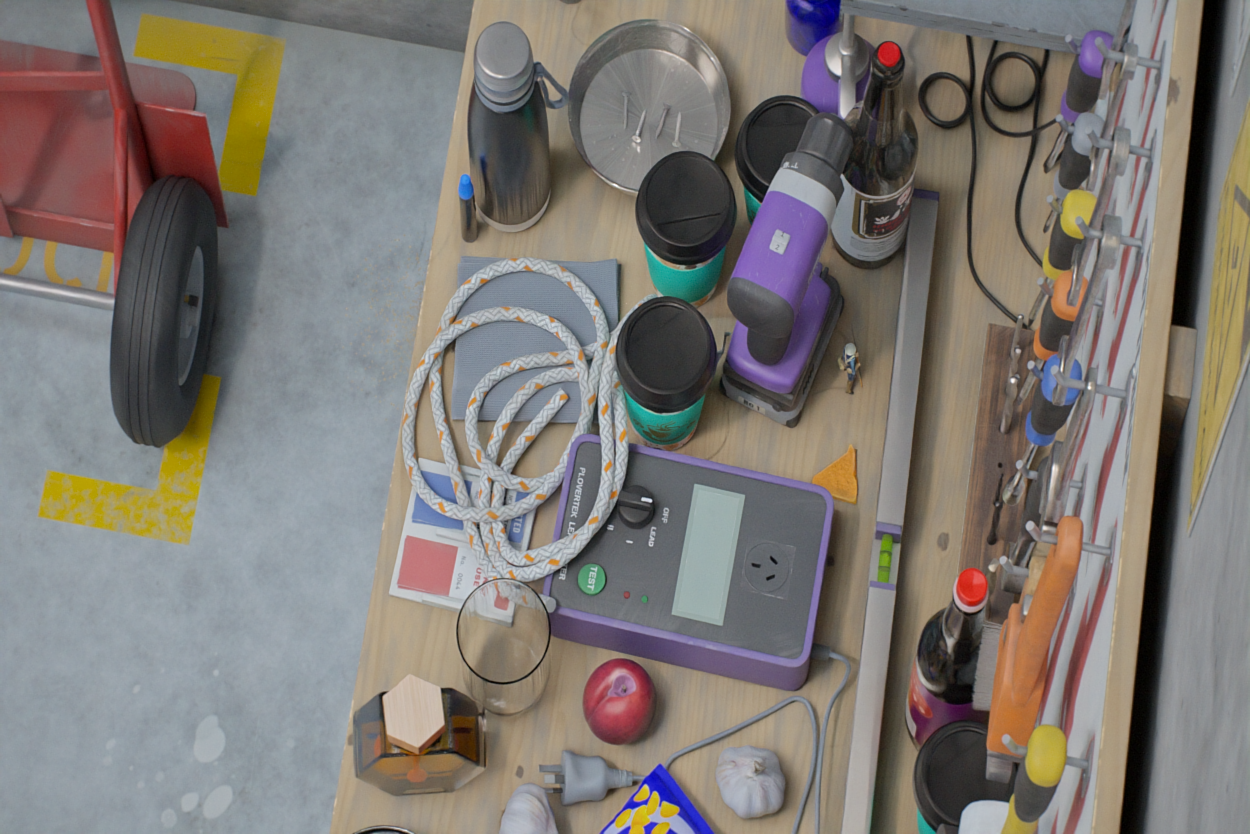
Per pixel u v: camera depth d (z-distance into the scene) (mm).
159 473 4194
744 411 3241
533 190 3239
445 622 3179
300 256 4282
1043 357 2872
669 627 3114
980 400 3204
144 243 4001
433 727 3020
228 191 4310
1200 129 2557
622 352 3114
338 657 4120
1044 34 3093
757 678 3141
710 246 3156
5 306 4263
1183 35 2430
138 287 3989
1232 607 1947
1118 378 2533
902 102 3080
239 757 4082
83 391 4228
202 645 4126
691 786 3129
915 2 3114
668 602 3122
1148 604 2477
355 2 4313
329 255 4282
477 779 3132
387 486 4187
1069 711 2592
